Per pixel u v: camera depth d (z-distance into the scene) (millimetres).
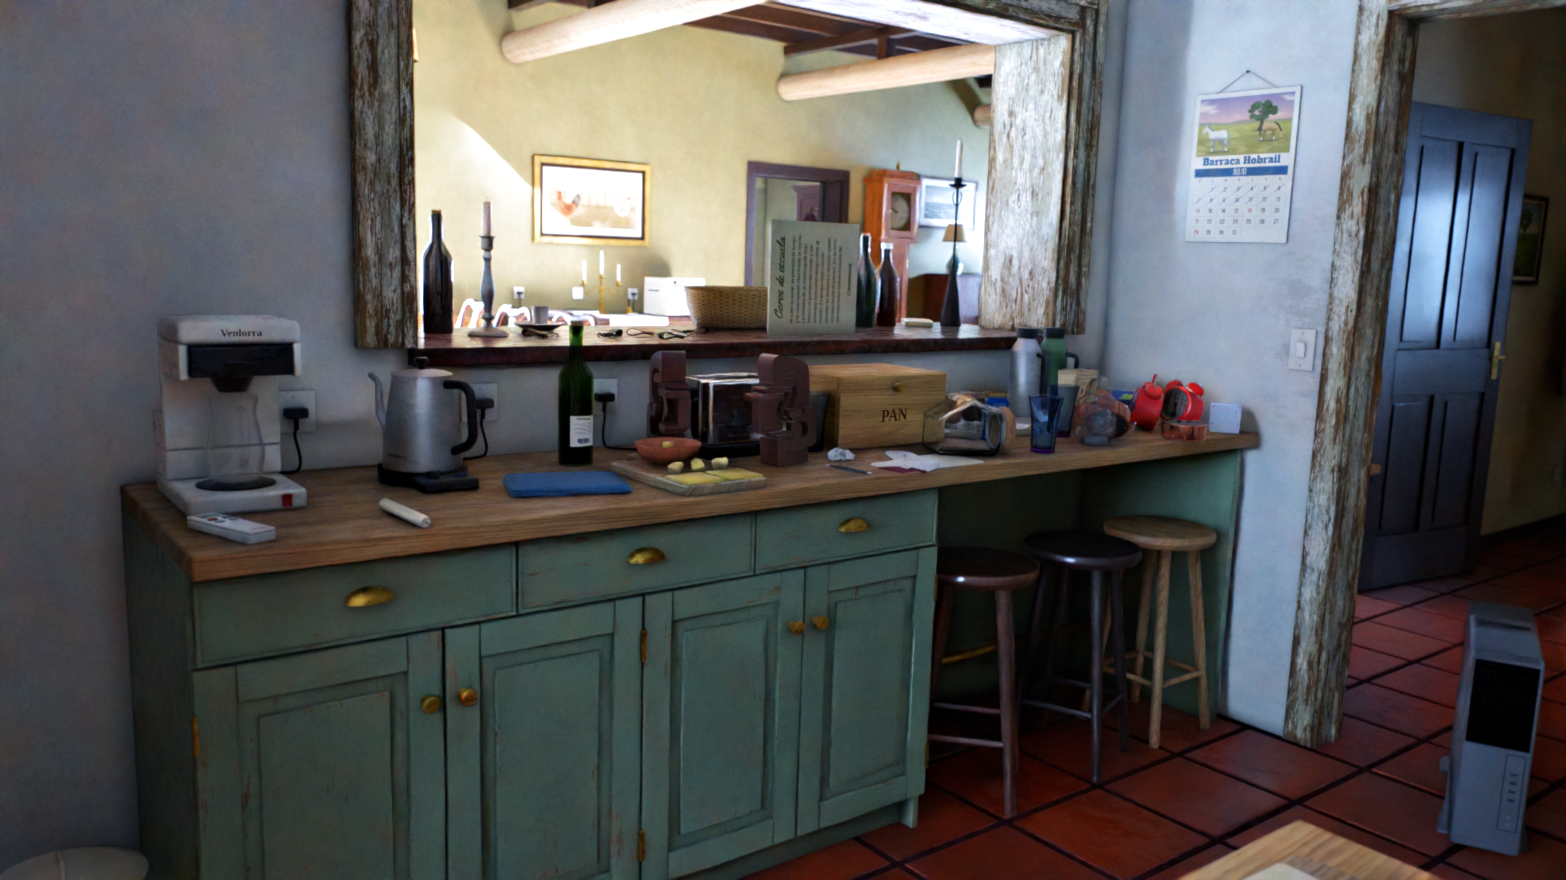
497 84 8567
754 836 2533
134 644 2189
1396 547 5230
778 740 2536
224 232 2245
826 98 10418
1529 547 6151
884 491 2556
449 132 8401
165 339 2003
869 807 2739
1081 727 3537
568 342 2763
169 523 1912
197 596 1776
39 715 2170
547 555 2133
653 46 9299
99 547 2191
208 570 1734
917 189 10872
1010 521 3750
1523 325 6013
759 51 9916
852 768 2691
